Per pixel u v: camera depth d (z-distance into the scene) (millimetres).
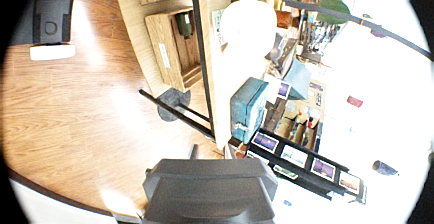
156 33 553
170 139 1391
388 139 1084
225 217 60
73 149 592
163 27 502
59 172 519
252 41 327
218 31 272
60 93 465
